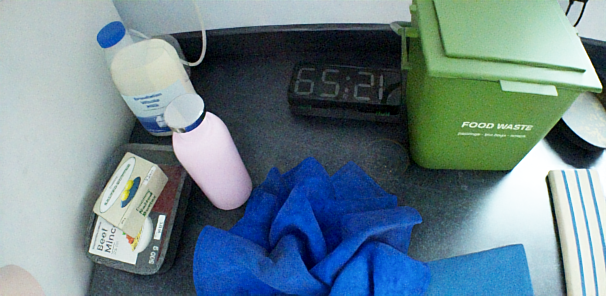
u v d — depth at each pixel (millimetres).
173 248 463
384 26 599
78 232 467
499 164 475
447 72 319
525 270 400
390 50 636
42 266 374
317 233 423
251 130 579
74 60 459
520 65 316
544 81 304
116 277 459
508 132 401
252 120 590
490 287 398
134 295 444
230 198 476
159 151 515
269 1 585
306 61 651
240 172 462
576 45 328
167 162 535
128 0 580
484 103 358
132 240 436
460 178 499
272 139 566
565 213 431
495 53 320
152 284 452
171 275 459
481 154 455
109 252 428
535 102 342
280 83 627
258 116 593
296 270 387
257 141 567
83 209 485
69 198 452
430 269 422
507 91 306
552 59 311
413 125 479
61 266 415
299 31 616
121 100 600
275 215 479
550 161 493
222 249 414
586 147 478
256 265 391
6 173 325
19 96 348
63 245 427
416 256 446
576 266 384
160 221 449
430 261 431
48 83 404
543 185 473
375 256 403
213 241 429
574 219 422
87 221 493
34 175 378
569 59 310
